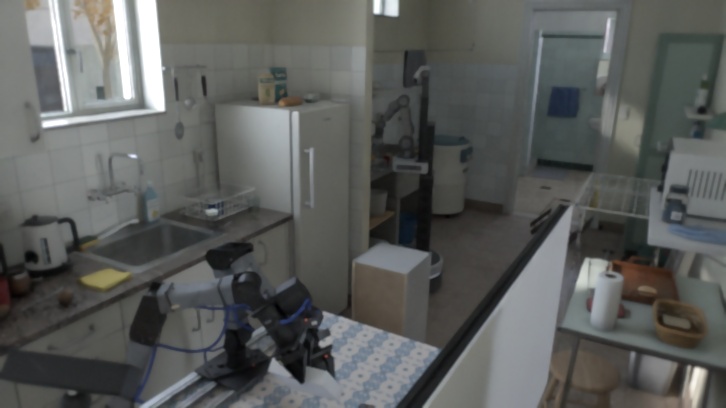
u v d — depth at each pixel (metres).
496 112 5.626
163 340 2.280
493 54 5.488
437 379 0.710
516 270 1.072
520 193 6.647
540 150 8.175
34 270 2.099
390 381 1.661
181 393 1.575
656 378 2.821
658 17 4.712
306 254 3.071
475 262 4.538
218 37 3.052
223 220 2.811
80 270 2.180
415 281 2.881
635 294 2.337
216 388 1.603
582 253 4.776
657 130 4.402
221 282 1.209
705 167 1.995
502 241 5.029
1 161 2.116
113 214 2.620
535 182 7.188
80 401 0.485
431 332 3.433
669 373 2.782
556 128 7.979
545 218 5.714
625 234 4.733
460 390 0.775
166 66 2.760
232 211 2.858
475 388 0.853
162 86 2.758
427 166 3.639
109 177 2.510
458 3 5.527
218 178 3.240
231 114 3.008
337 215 3.322
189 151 2.996
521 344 1.151
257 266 1.555
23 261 2.259
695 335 1.890
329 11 3.231
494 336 0.908
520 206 6.118
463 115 5.808
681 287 2.426
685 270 3.249
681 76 4.224
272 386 1.625
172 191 2.933
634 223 4.667
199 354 2.497
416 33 5.500
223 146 3.100
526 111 7.225
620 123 5.079
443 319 3.596
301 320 1.215
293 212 2.987
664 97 4.318
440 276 3.957
